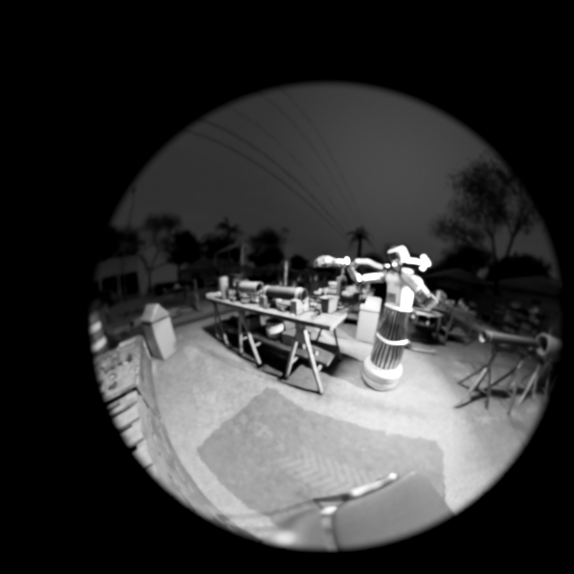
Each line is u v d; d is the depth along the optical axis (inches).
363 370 53.50
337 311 49.30
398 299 40.21
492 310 141.22
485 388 31.65
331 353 54.92
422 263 202.33
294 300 39.90
